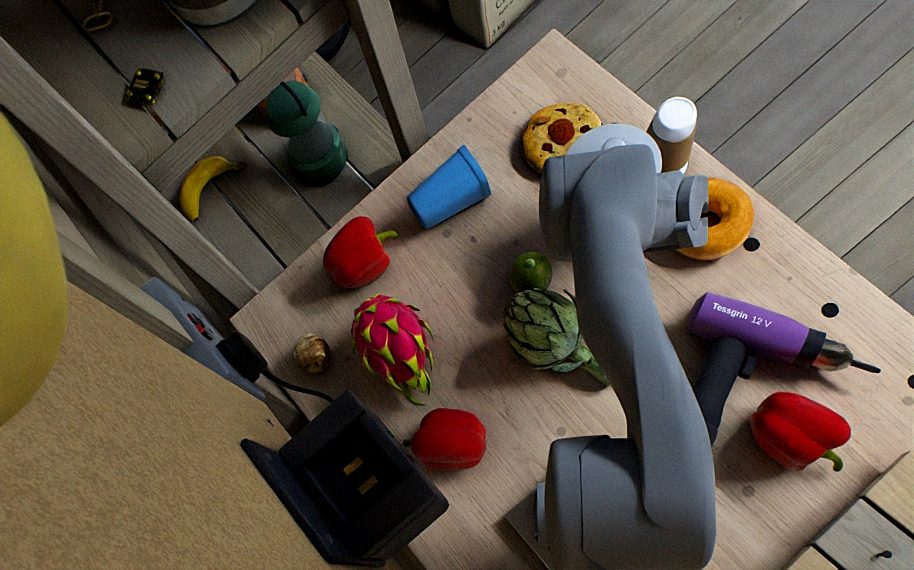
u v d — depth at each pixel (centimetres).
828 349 71.6
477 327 85.7
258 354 68.2
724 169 82.4
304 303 92.2
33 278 9.7
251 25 83.3
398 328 79.4
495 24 190.6
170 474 28.7
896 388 73.3
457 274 87.8
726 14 182.0
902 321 74.5
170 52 85.4
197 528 26.9
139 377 34.9
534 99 90.1
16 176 9.2
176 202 130.3
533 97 90.2
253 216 125.6
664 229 57.1
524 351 76.5
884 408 73.2
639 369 30.1
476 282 87.0
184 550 24.4
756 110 175.0
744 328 73.3
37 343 10.5
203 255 96.7
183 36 85.4
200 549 25.7
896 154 164.9
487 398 83.6
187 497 28.4
